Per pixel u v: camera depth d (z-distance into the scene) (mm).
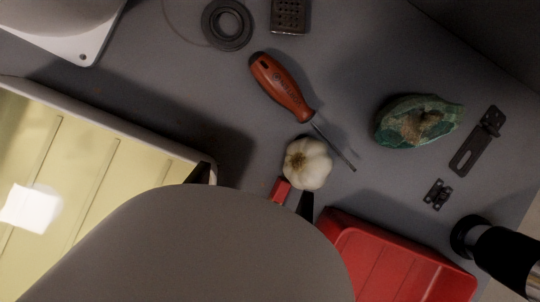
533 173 316
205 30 215
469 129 288
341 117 255
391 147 257
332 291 54
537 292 221
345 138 260
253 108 237
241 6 218
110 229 55
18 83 172
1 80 161
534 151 311
